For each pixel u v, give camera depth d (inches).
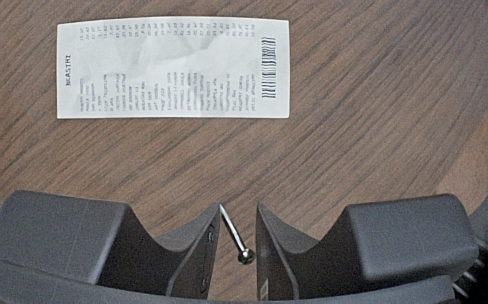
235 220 7.74
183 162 7.67
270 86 7.35
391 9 6.95
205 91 7.45
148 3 7.36
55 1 7.47
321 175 7.51
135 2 7.37
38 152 7.86
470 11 6.62
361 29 7.08
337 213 7.58
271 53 7.27
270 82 7.34
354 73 7.21
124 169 7.76
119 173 7.78
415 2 6.85
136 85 7.52
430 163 7.27
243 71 7.35
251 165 7.58
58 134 7.78
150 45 7.41
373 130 7.31
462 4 6.64
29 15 7.53
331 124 7.38
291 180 7.56
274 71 7.31
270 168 7.57
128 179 7.78
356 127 7.34
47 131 7.79
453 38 6.82
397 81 7.14
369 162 7.40
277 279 2.66
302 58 7.27
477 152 14.10
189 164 7.66
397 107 7.21
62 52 7.54
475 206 14.49
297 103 7.38
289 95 7.38
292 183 7.57
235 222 7.74
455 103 7.02
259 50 7.29
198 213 7.77
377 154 7.36
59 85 7.63
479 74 6.82
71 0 7.44
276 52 7.26
